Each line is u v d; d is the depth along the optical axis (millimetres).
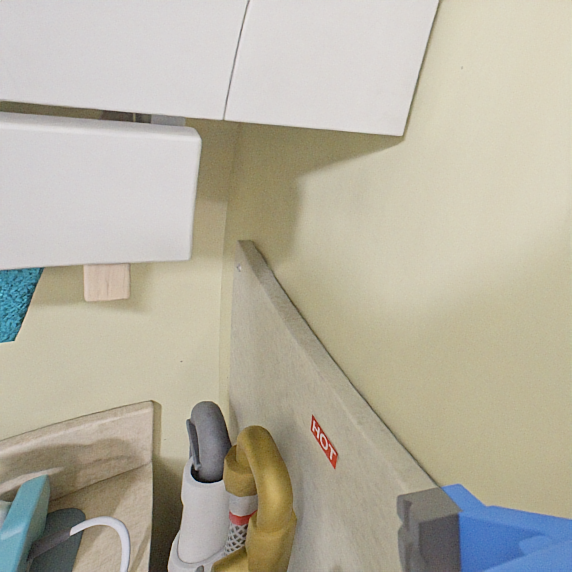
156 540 509
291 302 293
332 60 162
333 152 258
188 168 137
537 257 144
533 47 152
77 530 346
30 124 106
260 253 356
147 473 443
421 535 74
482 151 166
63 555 366
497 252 157
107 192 123
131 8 116
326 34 157
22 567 319
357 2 160
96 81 116
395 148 209
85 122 121
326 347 255
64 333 378
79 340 388
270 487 216
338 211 248
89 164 117
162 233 137
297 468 255
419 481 169
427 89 194
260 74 147
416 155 196
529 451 137
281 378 273
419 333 186
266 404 301
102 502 408
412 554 77
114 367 416
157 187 132
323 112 166
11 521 304
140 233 132
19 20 100
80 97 114
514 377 146
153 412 442
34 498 318
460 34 181
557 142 142
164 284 431
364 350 220
